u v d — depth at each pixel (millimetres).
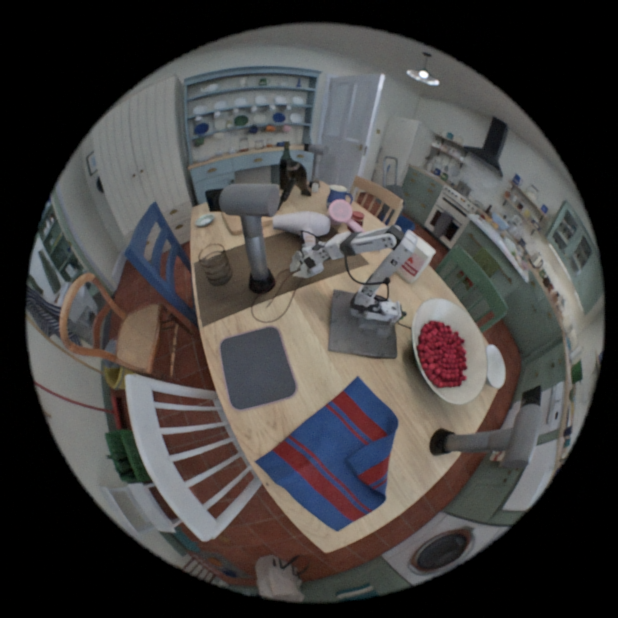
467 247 1158
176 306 579
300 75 691
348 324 441
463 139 1079
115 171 452
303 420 327
